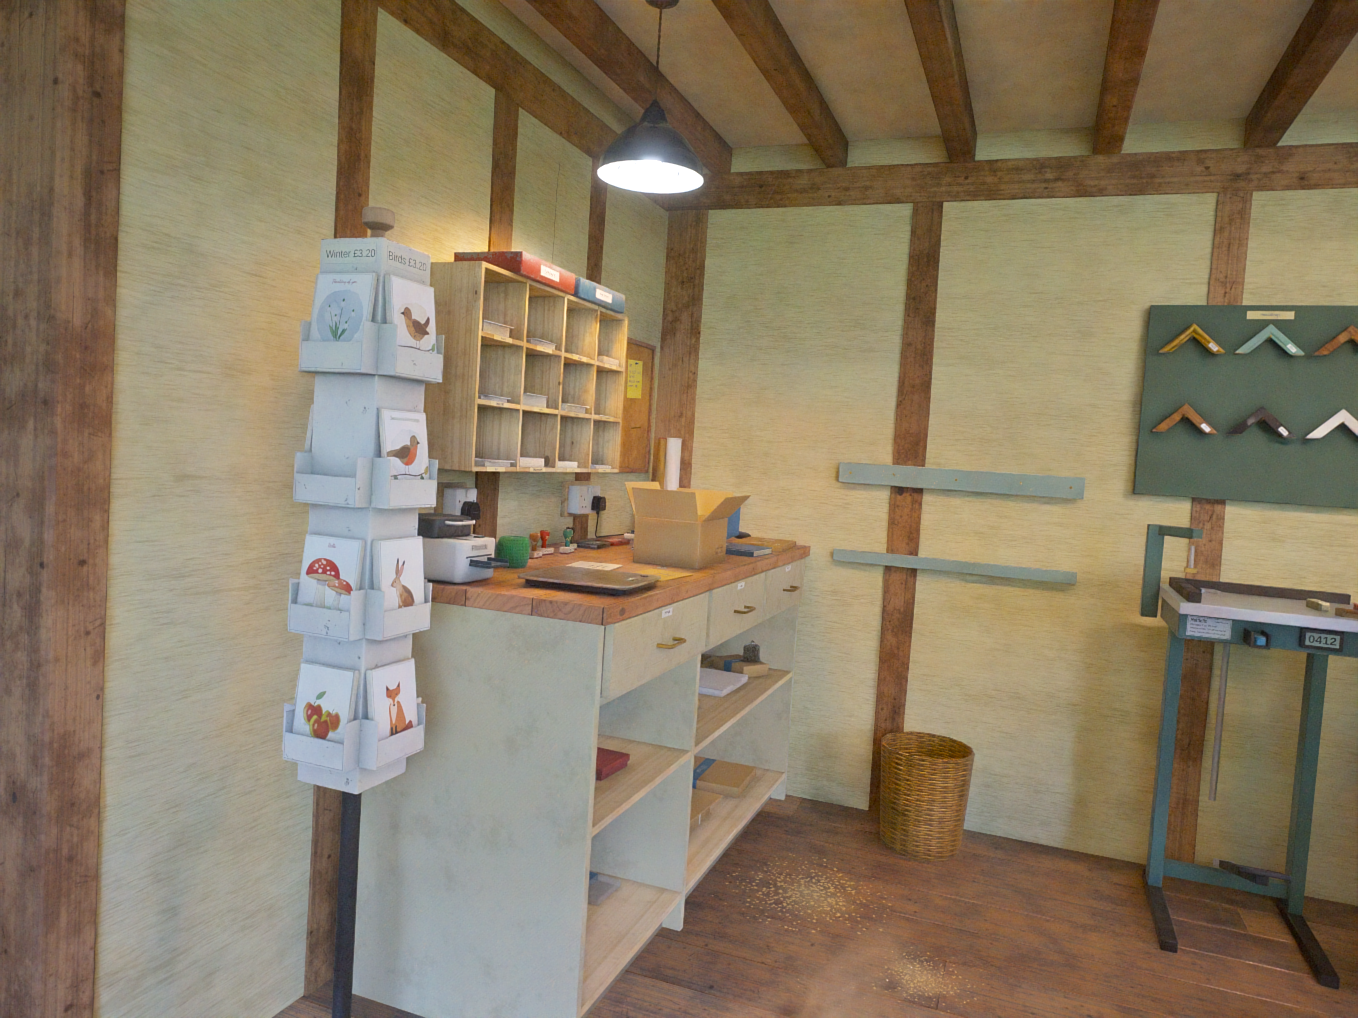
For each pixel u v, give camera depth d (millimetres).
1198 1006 2141
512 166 2442
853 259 3194
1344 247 2690
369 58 1916
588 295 2438
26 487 1378
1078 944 2391
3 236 1382
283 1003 1911
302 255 1799
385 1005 1947
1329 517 2720
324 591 1483
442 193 2189
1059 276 2963
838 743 3257
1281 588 2581
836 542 3240
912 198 3110
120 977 1551
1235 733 2821
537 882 1811
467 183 2277
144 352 1501
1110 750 2946
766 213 3299
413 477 1530
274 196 1723
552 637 1785
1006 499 3037
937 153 3086
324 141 1828
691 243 3394
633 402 3241
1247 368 2756
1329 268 2704
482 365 2230
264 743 1807
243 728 1755
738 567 2478
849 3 2239
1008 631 3046
